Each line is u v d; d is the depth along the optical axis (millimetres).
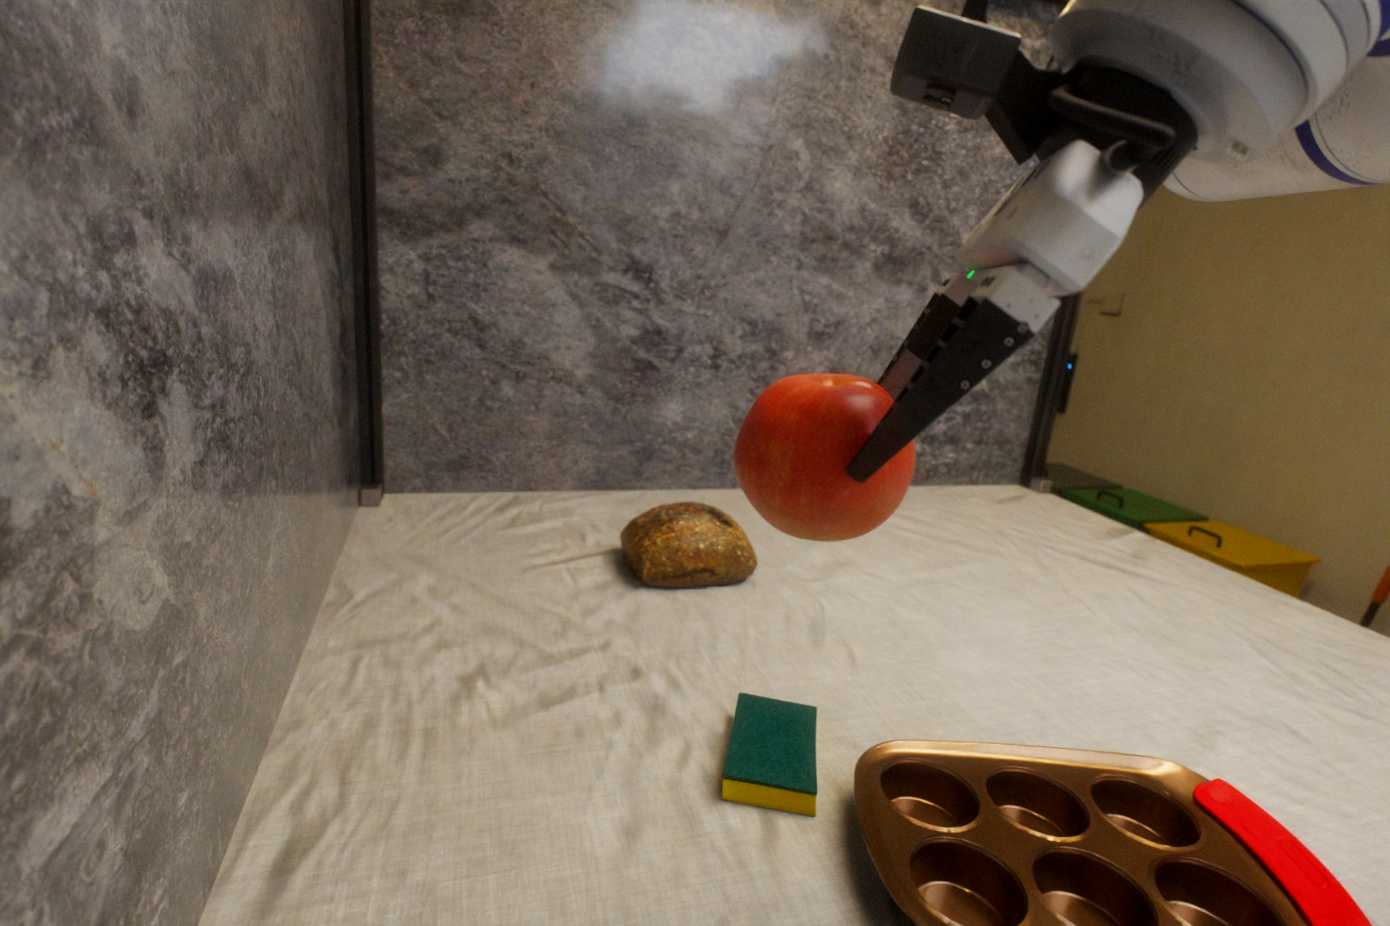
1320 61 236
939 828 492
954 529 1203
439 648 715
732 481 1309
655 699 664
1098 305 3187
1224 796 537
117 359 316
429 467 1139
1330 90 250
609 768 569
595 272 1133
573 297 1134
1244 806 526
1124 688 755
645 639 767
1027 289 234
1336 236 2319
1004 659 793
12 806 242
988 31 269
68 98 276
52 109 265
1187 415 2795
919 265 1303
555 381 1162
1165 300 2883
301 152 678
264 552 552
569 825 509
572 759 575
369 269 1010
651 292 1169
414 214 1034
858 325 1299
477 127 1028
